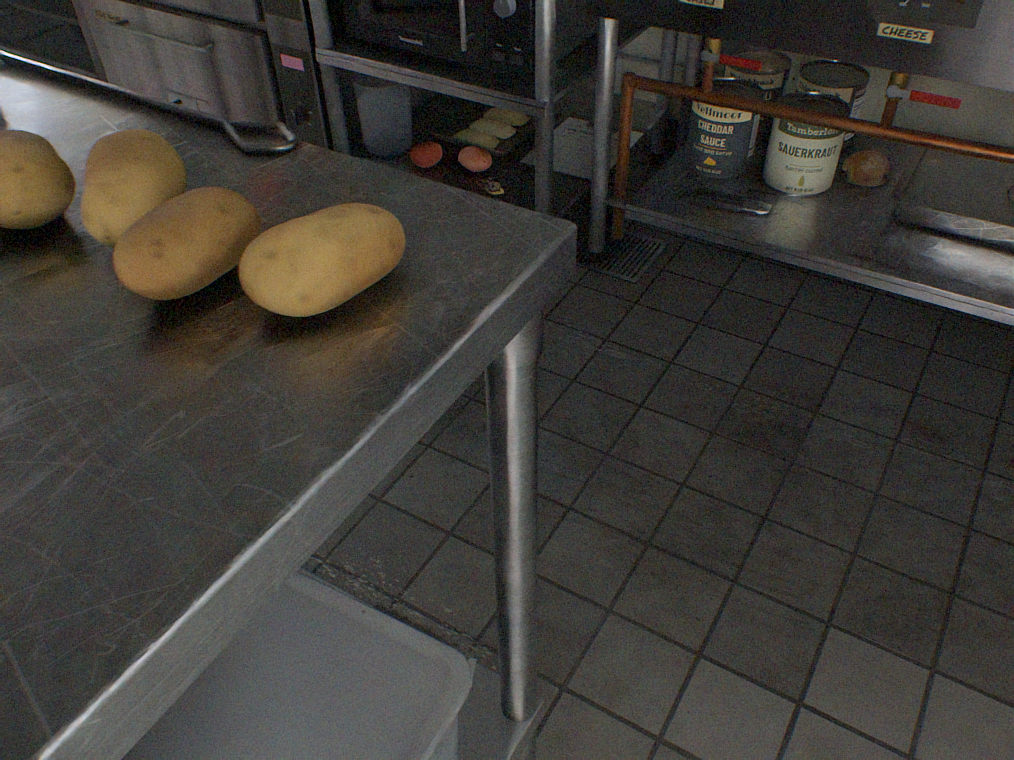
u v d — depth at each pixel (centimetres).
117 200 56.8
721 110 195.6
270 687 83.0
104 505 42.9
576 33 193.9
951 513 156.0
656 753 124.5
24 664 36.6
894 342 191.5
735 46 226.1
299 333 52.8
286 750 78.5
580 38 196.4
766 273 211.7
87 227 57.7
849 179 202.8
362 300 55.2
